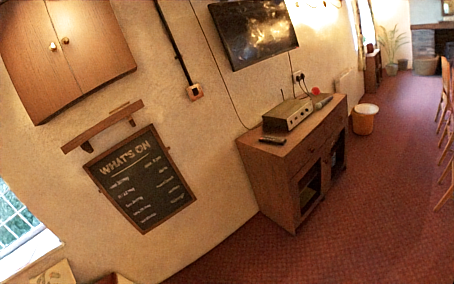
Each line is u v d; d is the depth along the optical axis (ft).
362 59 6.679
